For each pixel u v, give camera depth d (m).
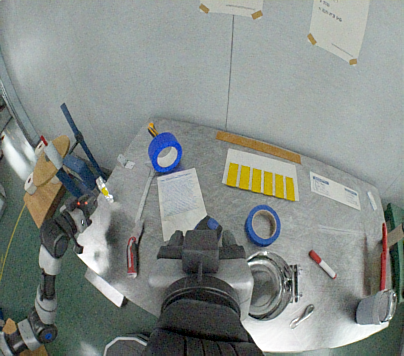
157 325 0.076
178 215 0.485
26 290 0.750
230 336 0.077
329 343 0.219
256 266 0.392
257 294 0.351
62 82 0.804
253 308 0.331
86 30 0.489
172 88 0.653
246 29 0.393
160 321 0.078
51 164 0.858
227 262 0.134
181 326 0.077
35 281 0.864
